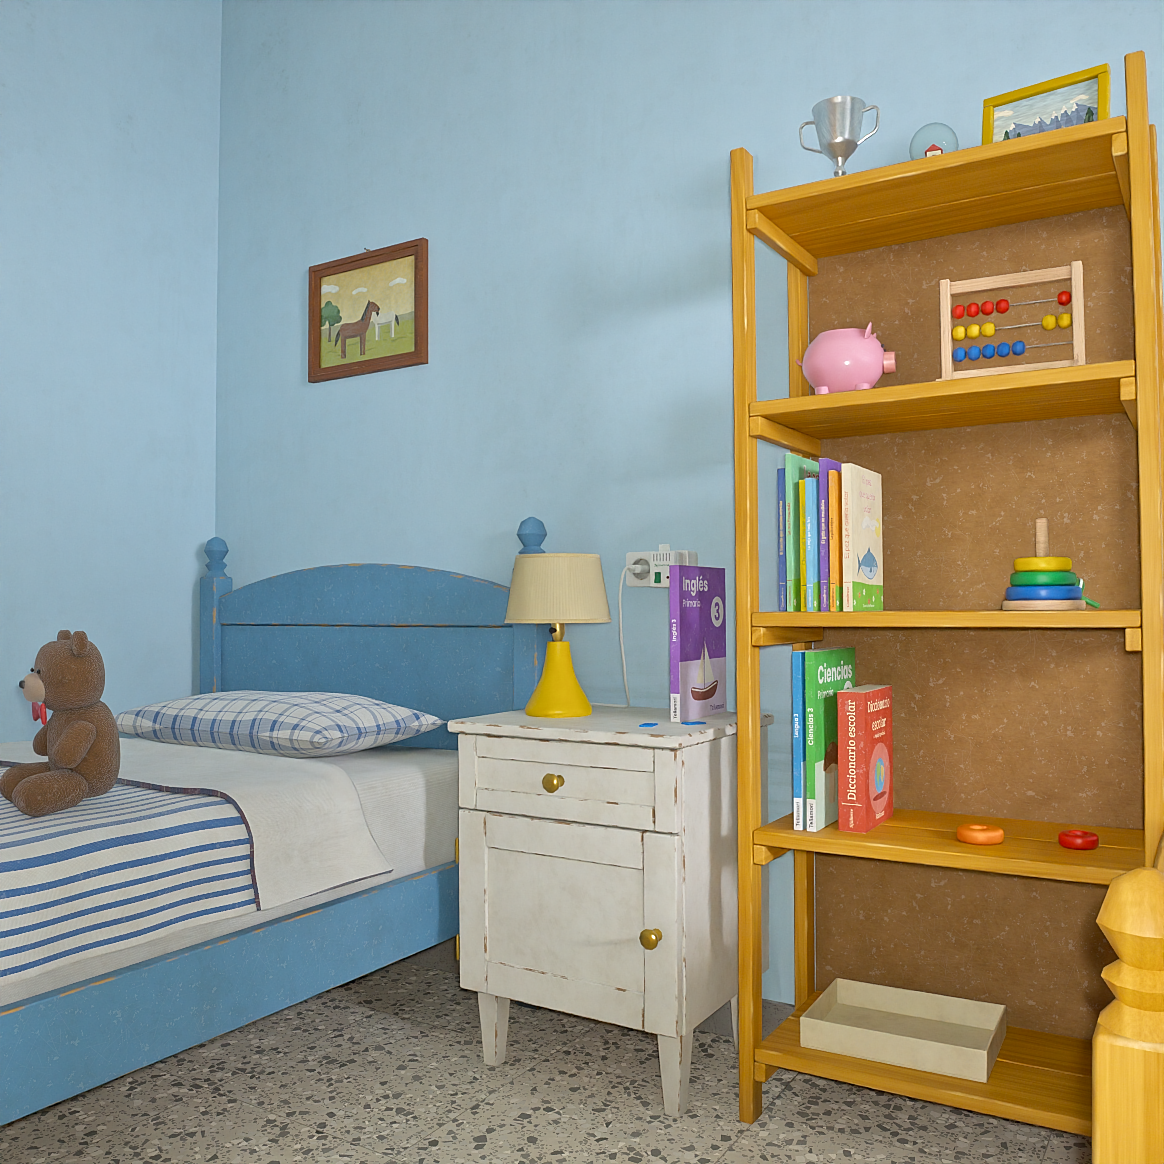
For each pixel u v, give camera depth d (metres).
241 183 2.649
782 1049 1.548
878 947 1.735
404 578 2.227
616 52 2.059
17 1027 1.169
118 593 2.434
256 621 2.472
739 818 1.574
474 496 2.228
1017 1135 1.507
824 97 1.828
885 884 1.732
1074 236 1.593
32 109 2.263
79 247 2.359
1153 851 1.278
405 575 2.225
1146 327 1.292
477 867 1.736
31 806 1.353
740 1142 1.504
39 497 2.272
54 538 2.300
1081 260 1.587
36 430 2.268
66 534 2.325
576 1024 1.946
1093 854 1.382
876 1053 1.500
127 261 2.466
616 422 2.044
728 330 1.920
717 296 1.933
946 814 1.665
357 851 1.612
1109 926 0.641
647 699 1.997
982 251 1.666
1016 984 1.618
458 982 2.170
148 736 2.066
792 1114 1.587
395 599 2.239
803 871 1.767
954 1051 1.446
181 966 1.360
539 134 2.155
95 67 2.395
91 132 2.386
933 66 1.727
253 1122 1.567
